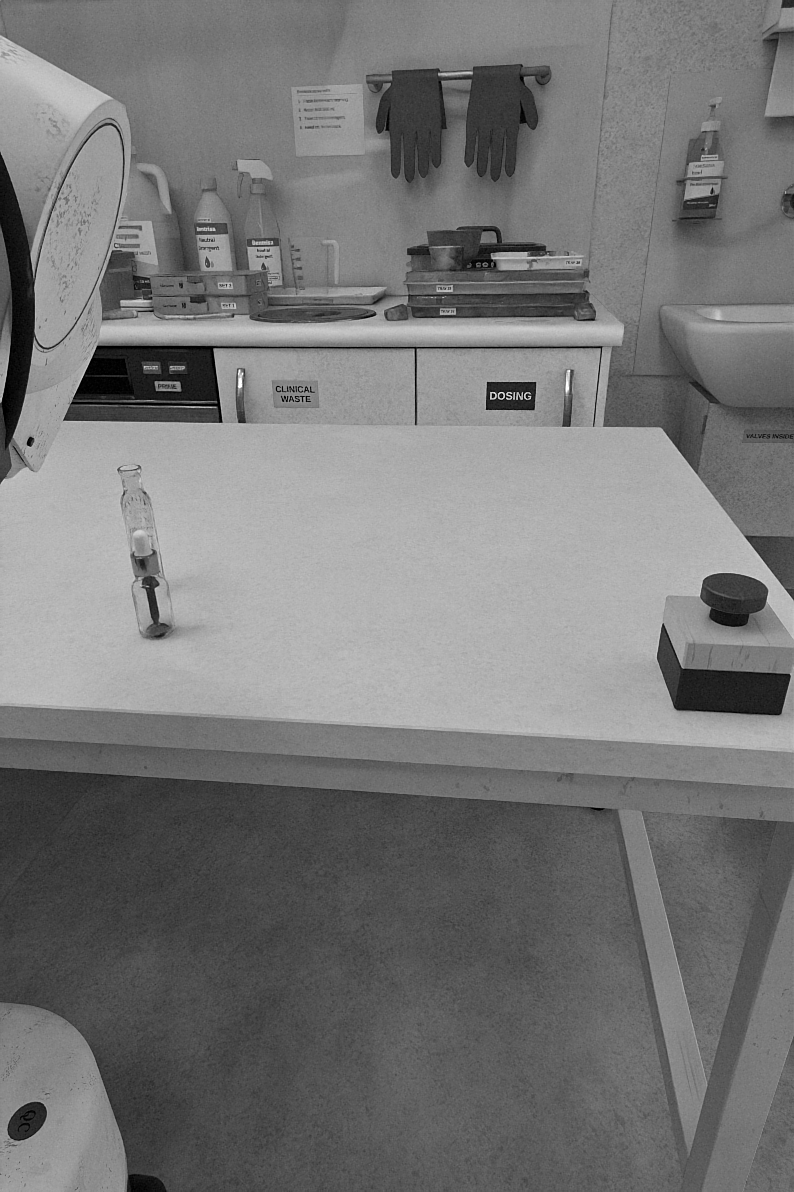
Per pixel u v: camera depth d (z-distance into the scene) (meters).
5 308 0.195
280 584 0.696
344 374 1.377
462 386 1.359
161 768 0.553
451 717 0.504
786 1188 0.917
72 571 0.732
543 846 1.408
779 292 1.727
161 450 1.122
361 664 0.567
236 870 1.370
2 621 0.641
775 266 1.705
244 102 1.700
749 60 1.554
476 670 0.556
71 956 1.218
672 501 0.878
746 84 1.567
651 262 1.733
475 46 1.598
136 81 1.711
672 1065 0.827
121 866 1.385
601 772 0.493
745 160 1.624
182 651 0.590
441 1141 0.965
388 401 1.389
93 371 1.438
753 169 1.630
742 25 1.531
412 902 1.298
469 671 0.555
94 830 1.469
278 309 1.558
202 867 1.378
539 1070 1.042
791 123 1.586
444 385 1.362
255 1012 1.125
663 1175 0.929
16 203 0.176
